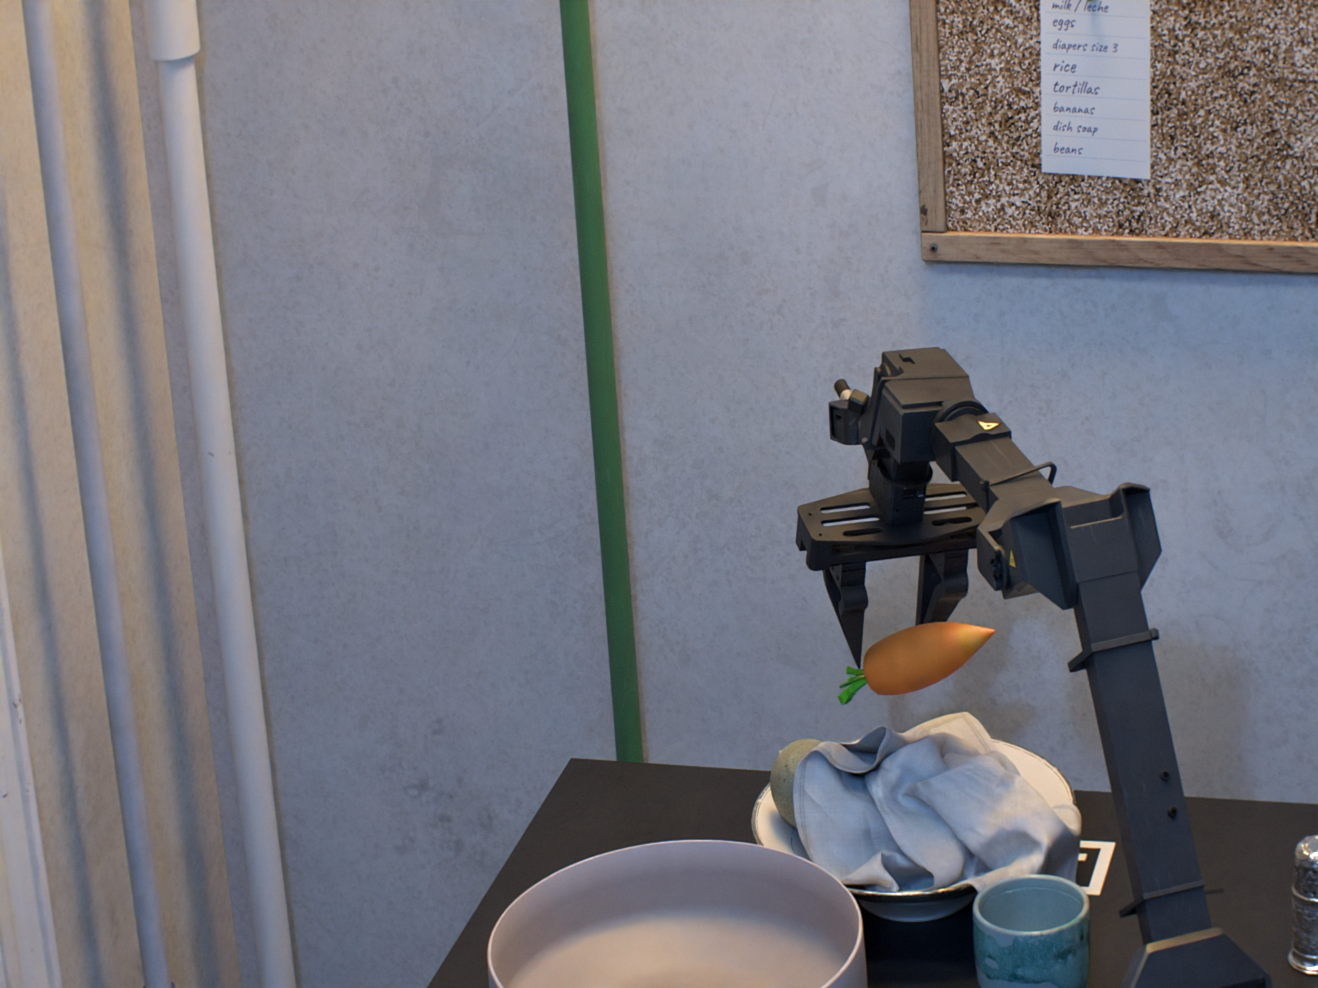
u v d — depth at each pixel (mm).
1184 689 3027
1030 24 2863
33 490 2966
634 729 3117
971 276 2961
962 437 2497
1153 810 2257
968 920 2737
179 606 3251
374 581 3221
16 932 2927
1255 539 2964
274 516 3229
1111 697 2268
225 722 3317
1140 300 2925
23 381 2941
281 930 3273
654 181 3016
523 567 3172
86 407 2917
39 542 2979
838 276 2996
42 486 2981
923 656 2685
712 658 3148
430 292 3110
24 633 2958
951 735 2786
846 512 2677
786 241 2999
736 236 3010
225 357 3190
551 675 3200
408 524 3192
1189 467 2960
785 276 3010
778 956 2675
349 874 3332
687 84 2978
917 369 2586
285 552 3238
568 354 3091
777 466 3069
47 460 2988
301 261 3137
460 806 3272
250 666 3189
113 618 2977
